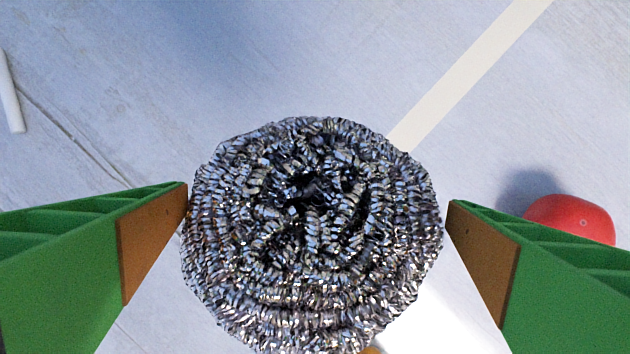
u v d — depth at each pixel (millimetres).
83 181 342
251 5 339
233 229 102
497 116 332
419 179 121
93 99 343
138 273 90
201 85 340
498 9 333
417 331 332
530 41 331
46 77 344
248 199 104
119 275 83
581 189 329
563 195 285
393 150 122
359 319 105
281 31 338
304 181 121
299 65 337
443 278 332
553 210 277
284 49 338
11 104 335
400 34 335
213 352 337
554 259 69
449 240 332
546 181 330
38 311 58
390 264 102
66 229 79
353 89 336
